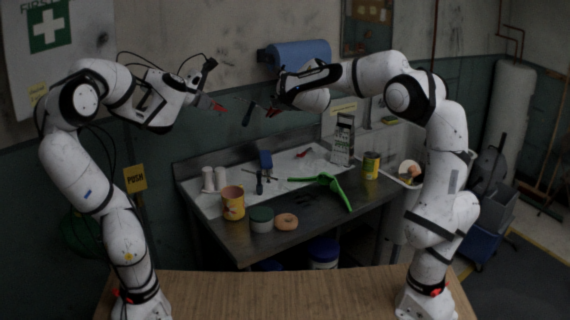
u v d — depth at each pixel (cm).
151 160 148.0
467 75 269.0
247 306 106.2
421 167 217.7
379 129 208.8
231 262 198.0
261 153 168.8
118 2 113.9
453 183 80.9
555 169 264.0
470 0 235.6
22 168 114.1
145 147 144.2
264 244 121.8
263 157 165.3
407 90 78.4
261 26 152.4
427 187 85.0
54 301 141.1
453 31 235.6
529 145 308.2
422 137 212.6
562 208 278.0
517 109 273.0
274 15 153.6
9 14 79.1
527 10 265.7
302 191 150.9
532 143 304.5
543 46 264.1
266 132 177.0
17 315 129.7
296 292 111.6
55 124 68.3
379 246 168.0
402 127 219.7
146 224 157.9
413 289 96.8
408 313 99.7
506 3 274.0
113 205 84.0
